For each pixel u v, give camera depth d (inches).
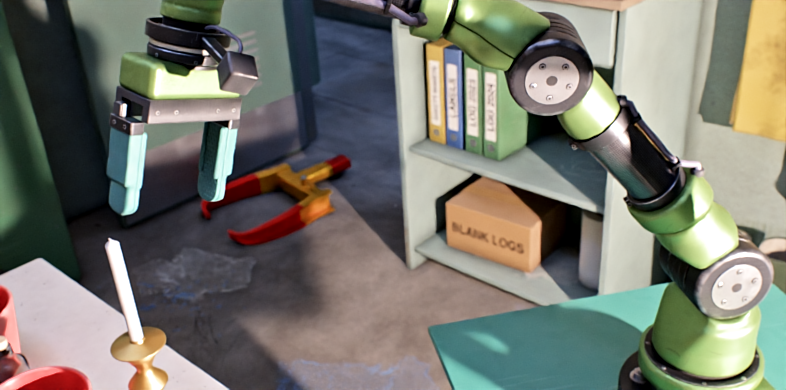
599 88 27.53
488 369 40.46
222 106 26.96
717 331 32.06
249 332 91.46
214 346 89.55
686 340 32.91
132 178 25.53
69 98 113.14
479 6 25.82
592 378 39.42
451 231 98.45
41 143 93.39
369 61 176.17
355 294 96.94
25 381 31.62
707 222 30.33
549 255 96.55
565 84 26.56
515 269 94.29
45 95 110.40
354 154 133.06
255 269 103.28
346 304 95.21
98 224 116.65
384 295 96.40
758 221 83.91
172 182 117.88
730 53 79.03
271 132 129.32
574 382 39.24
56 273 45.17
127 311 28.02
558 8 70.88
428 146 93.23
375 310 93.79
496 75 84.04
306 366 85.55
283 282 100.21
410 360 85.41
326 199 115.90
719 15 78.31
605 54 69.47
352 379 83.26
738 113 76.91
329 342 88.97
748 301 31.78
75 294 43.15
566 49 25.89
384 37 191.69
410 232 98.62
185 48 25.02
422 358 85.59
